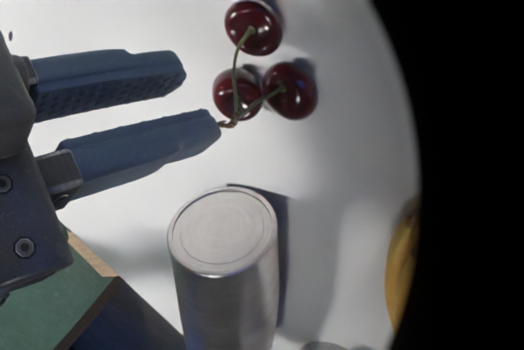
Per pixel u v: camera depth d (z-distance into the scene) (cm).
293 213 18.5
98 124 28.4
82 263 227.5
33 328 210.1
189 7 15.2
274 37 10.7
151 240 35.2
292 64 11.6
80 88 10.2
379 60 8.3
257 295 17.6
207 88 18.2
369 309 15.8
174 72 11.0
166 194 28.2
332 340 21.2
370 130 10.7
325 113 12.7
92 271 226.8
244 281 16.8
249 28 11.5
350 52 9.5
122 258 43.4
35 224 7.6
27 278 7.2
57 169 8.8
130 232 37.3
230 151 20.0
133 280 45.8
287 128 15.4
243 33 11.9
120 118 25.9
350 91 10.7
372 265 14.2
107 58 10.5
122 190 32.8
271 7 11.6
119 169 9.3
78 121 30.1
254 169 19.3
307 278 20.5
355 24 8.4
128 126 9.8
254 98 14.3
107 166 9.2
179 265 19.2
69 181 8.7
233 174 21.0
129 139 9.5
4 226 7.5
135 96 11.9
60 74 9.9
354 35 8.8
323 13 9.5
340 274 17.3
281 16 11.5
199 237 19.8
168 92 12.4
